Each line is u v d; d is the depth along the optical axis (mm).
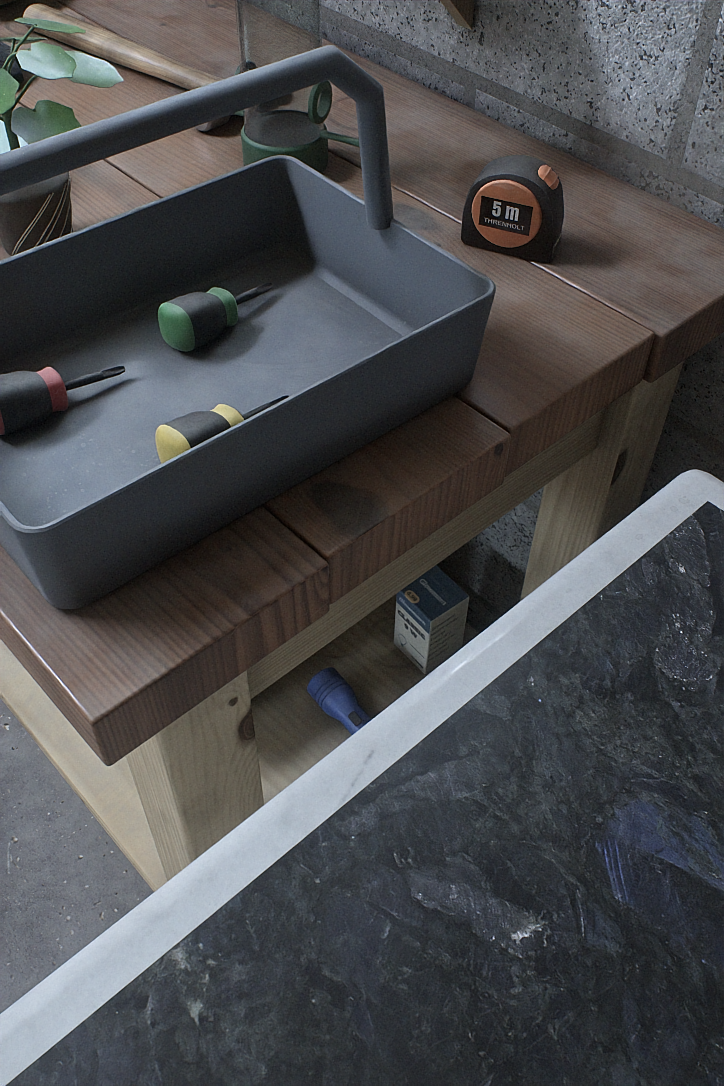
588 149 860
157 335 678
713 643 556
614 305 719
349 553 567
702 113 762
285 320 691
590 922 450
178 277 703
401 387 594
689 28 736
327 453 586
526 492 828
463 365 627
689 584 584
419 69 959
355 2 976
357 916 450
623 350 684
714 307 729
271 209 726
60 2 1083
